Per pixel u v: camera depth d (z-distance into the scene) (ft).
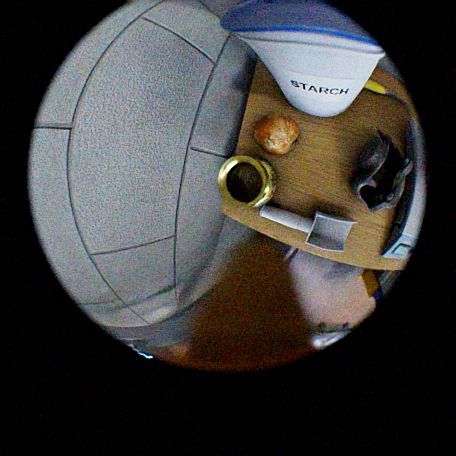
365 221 0.441
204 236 1.379
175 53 0.489
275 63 0.374
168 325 0.449
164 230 0.870
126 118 0.461
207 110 0.910
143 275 0.705
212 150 1.103
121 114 0.428
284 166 0.854
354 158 0.536
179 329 0.442
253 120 1.005
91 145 0.334
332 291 1.784
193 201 1.079
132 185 0.595
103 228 0.438
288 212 0.749
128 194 0.581
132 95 0.434
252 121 1.010
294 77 0.395
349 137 0.552
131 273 0.597
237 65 0.979
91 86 0.207
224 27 0.236
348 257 0.467
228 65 0.889
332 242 0.551
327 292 1.898
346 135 0.566
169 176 0.812
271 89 0.896
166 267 0.947
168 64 0.503
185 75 0.634
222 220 1.635
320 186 0.694
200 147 0.977
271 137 0.728
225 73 0.904
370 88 0.298
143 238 0.707
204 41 0.579
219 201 1.437
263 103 0.947
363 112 0.439
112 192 0.489
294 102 0.701
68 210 0.225
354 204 0.523
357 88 0.244
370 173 0.344
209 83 0.820
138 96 0.465
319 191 0.696
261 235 3.763
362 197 0.414
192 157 0.939
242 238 2.761
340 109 0.493
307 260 2.742
